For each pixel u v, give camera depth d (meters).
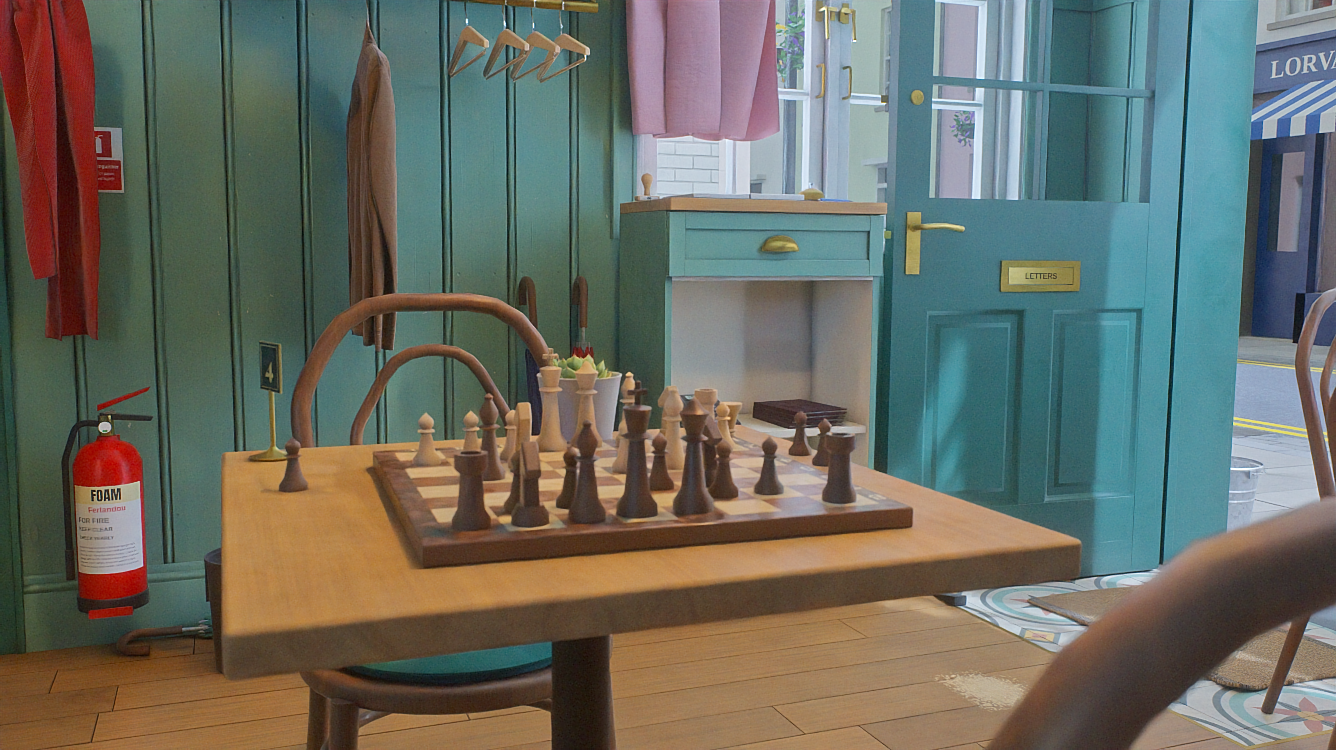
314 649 0.648
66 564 2.581
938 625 2.915
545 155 3.029
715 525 0.824
